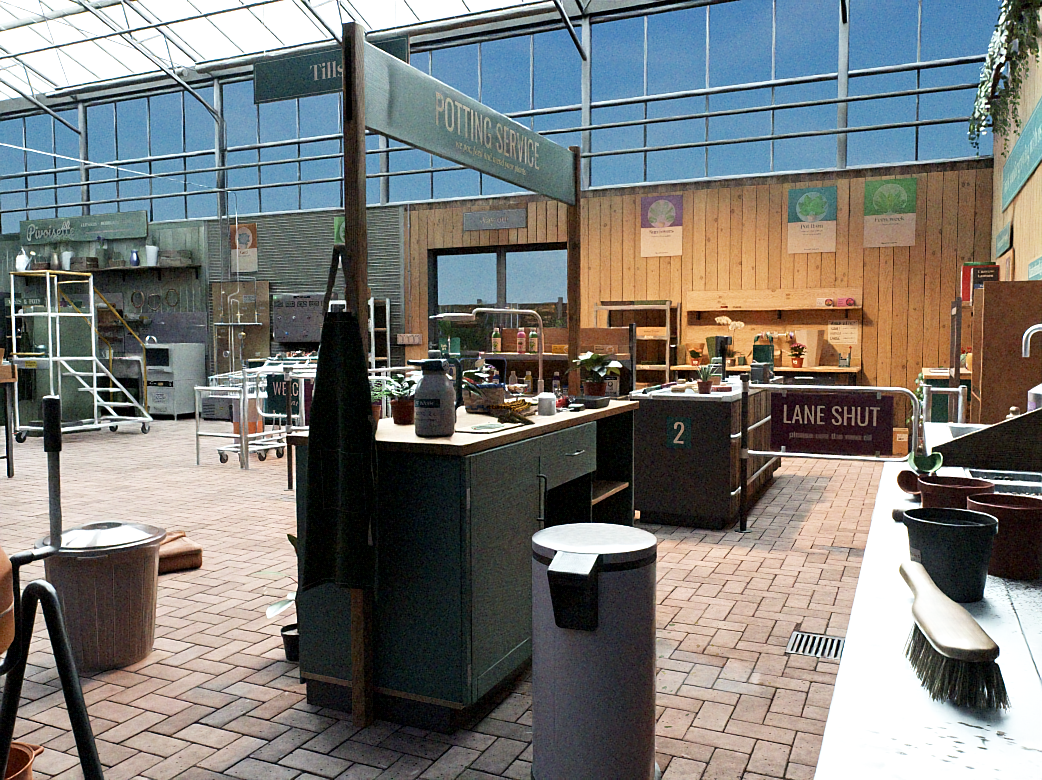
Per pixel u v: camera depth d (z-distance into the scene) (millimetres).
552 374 6020
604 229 10270
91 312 10123
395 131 2800
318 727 2717
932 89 8612
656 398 5509
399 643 2715
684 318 9926
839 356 8923
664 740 2621
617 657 2215
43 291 14484
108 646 3169
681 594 4092
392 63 2775
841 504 6244
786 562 4664
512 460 2873
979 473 2283
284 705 2876
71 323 10919
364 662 2691
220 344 12874
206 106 12387
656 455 5530
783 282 9443
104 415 13440
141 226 13404
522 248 10917
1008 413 4886
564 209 10469
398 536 2693
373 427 2524
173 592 4151
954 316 6622
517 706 2864
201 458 8693
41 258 14458
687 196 9831
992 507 1276
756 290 9550
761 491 6772
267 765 2477
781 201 9402
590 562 2153
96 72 13256
